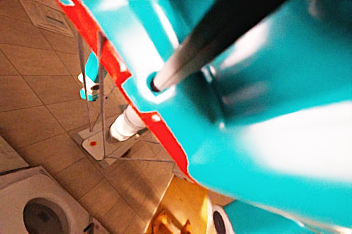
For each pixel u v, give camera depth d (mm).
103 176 758
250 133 70
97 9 74
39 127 583
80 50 118
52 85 692
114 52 84
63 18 894
